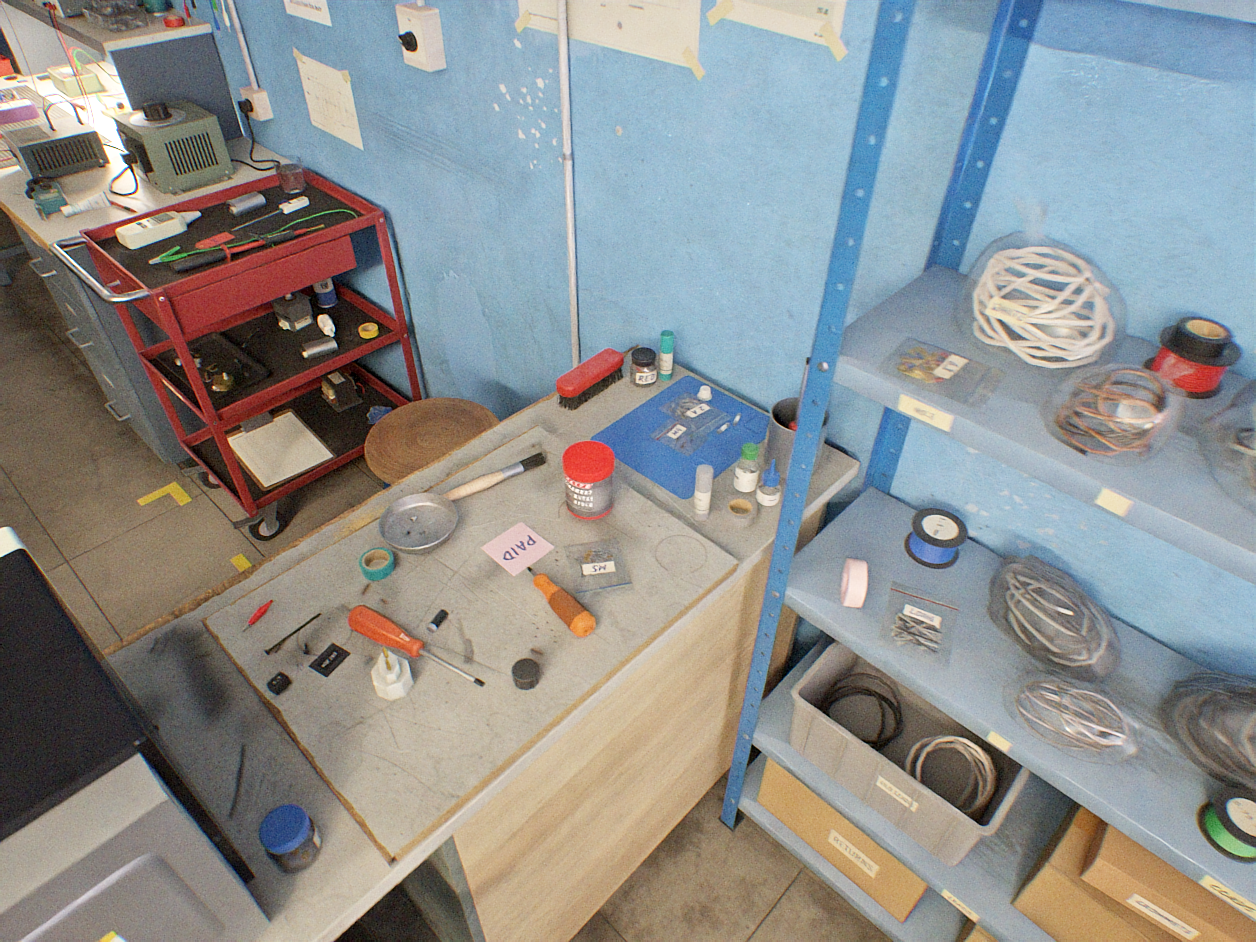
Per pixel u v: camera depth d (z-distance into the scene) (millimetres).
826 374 940
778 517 1247
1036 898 1215
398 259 2223
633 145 1408
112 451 2655
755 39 1146
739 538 1213
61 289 2258
